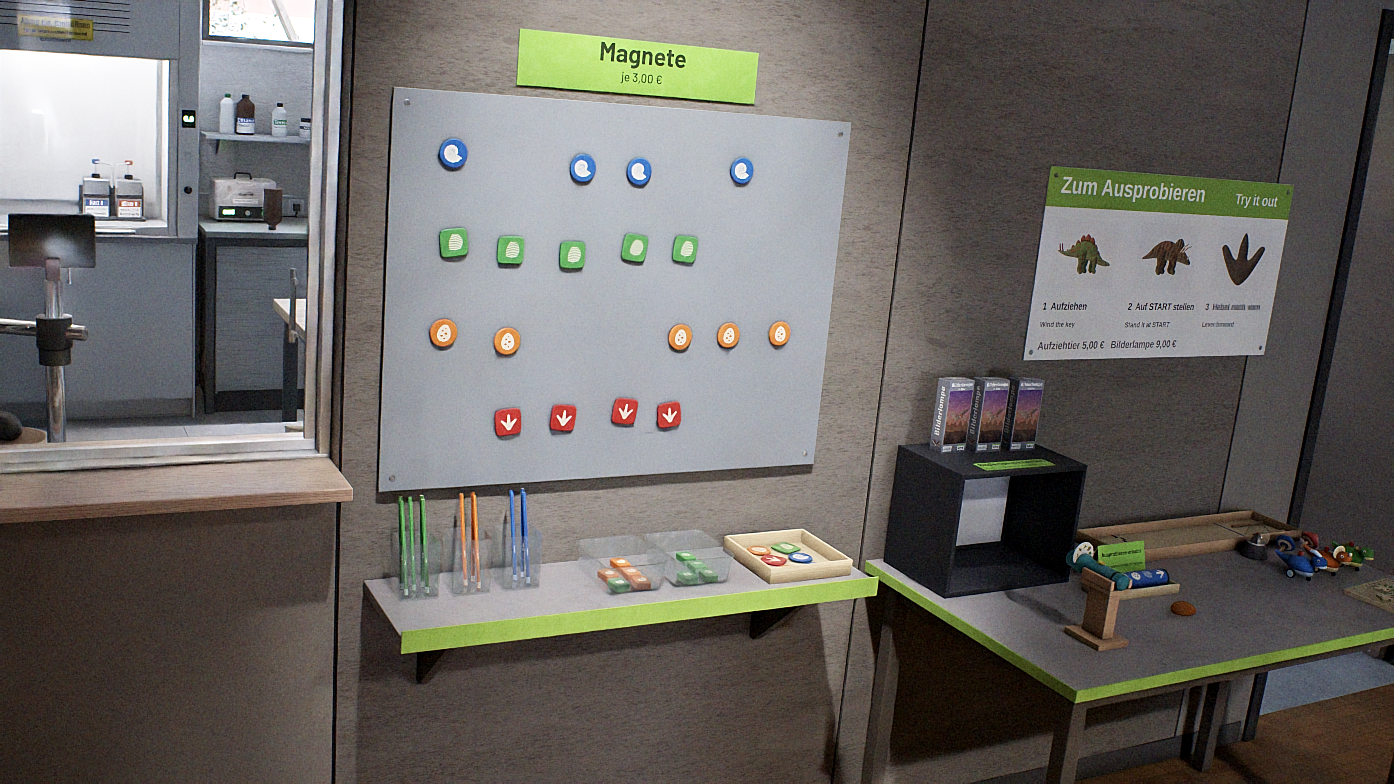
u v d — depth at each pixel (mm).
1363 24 3420
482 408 2508
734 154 2626
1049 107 2990
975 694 3339
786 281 2755
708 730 2968
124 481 2236
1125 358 3297
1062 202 3068
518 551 2635
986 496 3118
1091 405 3281
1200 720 3708
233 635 2403
